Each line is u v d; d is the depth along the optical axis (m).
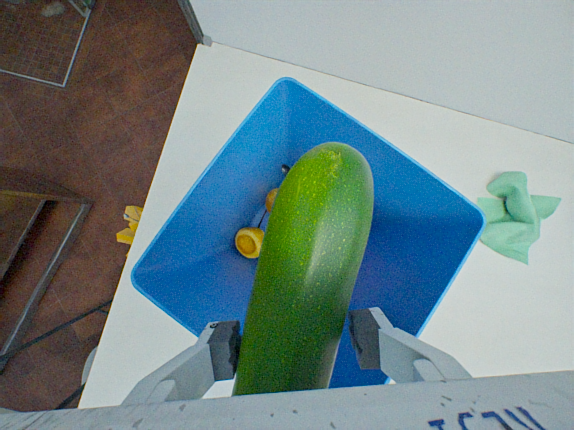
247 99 0.579
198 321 0.196
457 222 0.224
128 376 0.521
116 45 1.470
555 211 0.582
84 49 1.461
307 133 0.277
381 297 0.262
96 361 0.521
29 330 1.324
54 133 1.414
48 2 1.484
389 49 0.471
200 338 0.089
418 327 0.190
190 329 0.182
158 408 0.053
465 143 0.588
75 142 1.414
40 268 1.352
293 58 0.569
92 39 1.468
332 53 0.521
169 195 0.554
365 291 0.301
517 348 0.553
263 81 0.584
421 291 0.213
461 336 0.551
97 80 1.449
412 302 0.215
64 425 0.050
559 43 0.374
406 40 0.441
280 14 0.460
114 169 1.409
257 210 0.537
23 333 1.313
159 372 0.072
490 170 0.585
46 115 1.421
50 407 1.296
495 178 0.584
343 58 0.527
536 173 0.588
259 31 0.516
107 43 1.469
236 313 0.251
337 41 0.486
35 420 0.052
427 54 0.459
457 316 0.554
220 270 0.330
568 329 0.560
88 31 1.471
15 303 1.332
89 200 1.343
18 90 1.428
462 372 0.061
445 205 0.224
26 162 1.396
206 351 0.085
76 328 1.333
